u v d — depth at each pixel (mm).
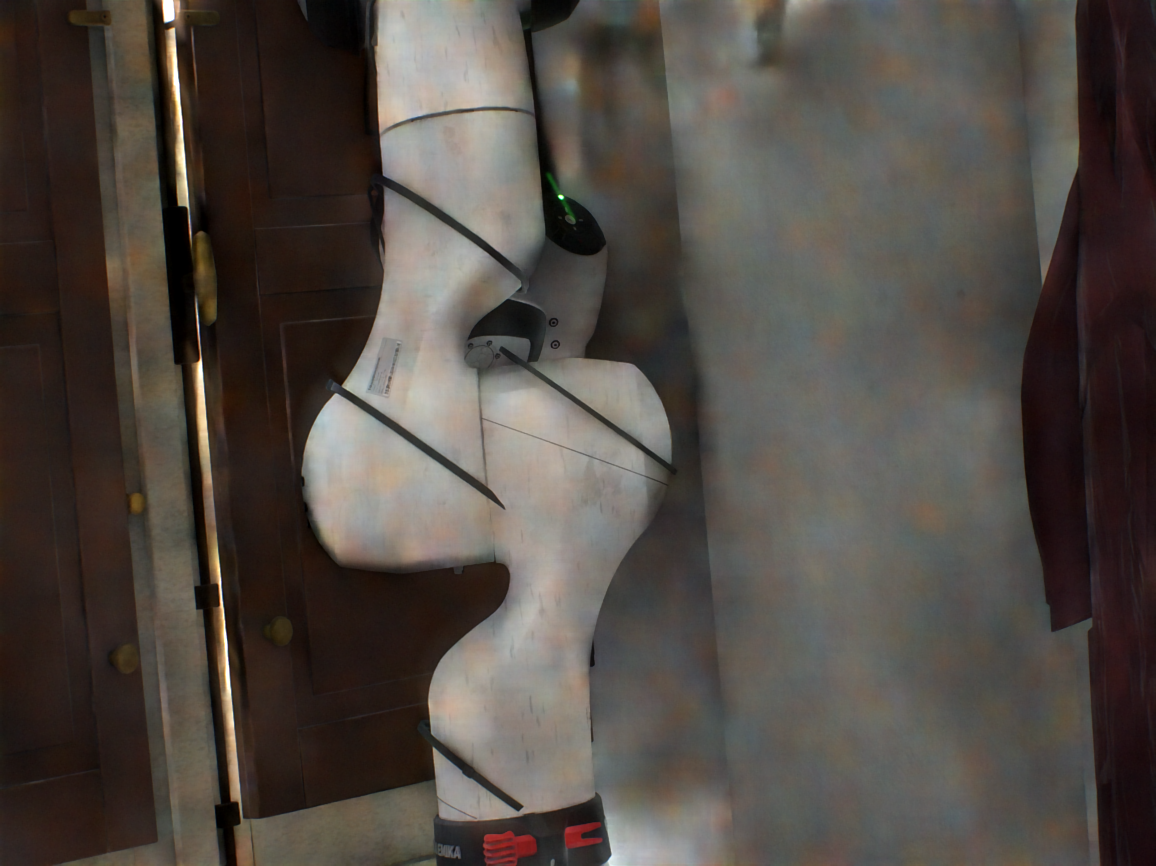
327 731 2287
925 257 2594
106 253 2198
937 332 2599
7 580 2081
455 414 1633
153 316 2213
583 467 1630
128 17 2213
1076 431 2604
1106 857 2599
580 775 1651
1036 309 2577
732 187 2413
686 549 2386
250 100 2278
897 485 2543
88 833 2115
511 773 1626
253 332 2260
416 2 1654
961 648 2594
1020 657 2657
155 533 2201
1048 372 2593
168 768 2202
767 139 2449
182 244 2233
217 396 2238
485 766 1628
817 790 2439
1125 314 2497
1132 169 2489
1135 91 2472
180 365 2242
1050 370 2594
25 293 2107
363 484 1628
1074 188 2550
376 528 1634
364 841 2344
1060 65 2678
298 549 2284
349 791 2299
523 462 1627
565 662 1642
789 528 2435
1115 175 2564
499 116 1650
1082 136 2494
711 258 2388
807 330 2469
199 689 2221
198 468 2237
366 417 1635
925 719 2550
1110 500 2512
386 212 1675
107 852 2126
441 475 1626
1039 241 2718
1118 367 2502
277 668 2255
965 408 2621
